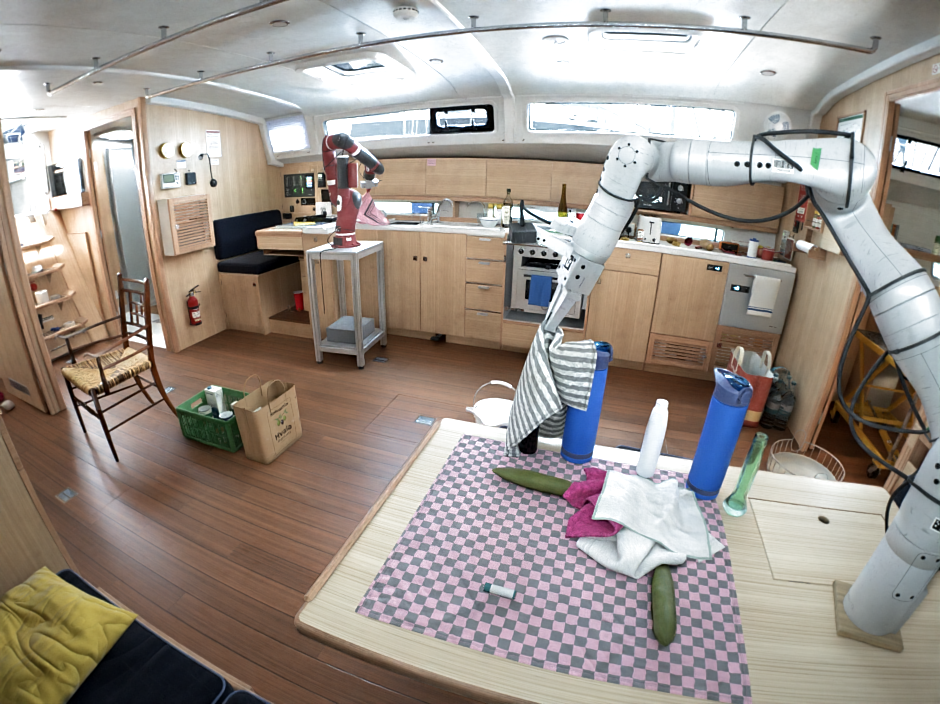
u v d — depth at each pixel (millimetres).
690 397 2771
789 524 714
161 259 3021
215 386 2355
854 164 440
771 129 2219
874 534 657
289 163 4051
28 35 1081
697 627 541
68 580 846
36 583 725
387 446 2251
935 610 478
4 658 547
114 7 1101
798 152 486
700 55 1782
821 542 661
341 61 2198
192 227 3110
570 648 529
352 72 2722
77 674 598
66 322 3191
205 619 1248
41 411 2351
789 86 1973
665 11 1436
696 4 1319
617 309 3000
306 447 2212
